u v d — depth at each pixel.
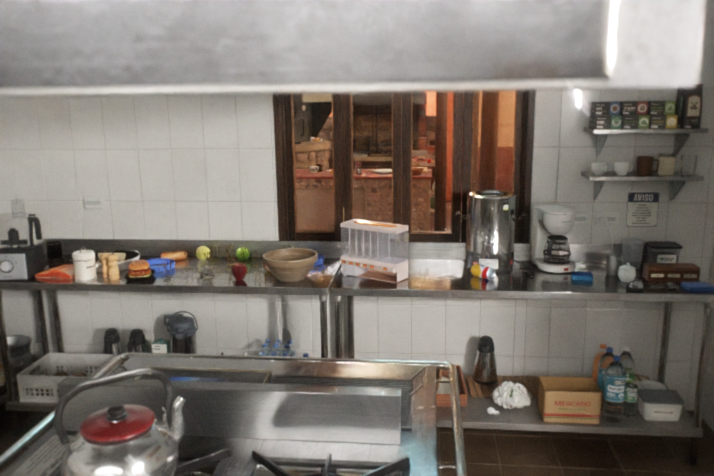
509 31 0.443
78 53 0.477
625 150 3.601
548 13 0.438
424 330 3.944
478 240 3.491
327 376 2.239
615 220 3.663
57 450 1.816
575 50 0.441
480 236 3.480
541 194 3.699
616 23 0.431
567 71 0.445
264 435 1.860
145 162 3.901
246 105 3.766
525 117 3.678
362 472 1.707
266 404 1.841
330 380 2.209
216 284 3.372
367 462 1.716
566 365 3.898
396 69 0.456
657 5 0.426
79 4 0.469
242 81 0.469
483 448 3.503
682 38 0.429
